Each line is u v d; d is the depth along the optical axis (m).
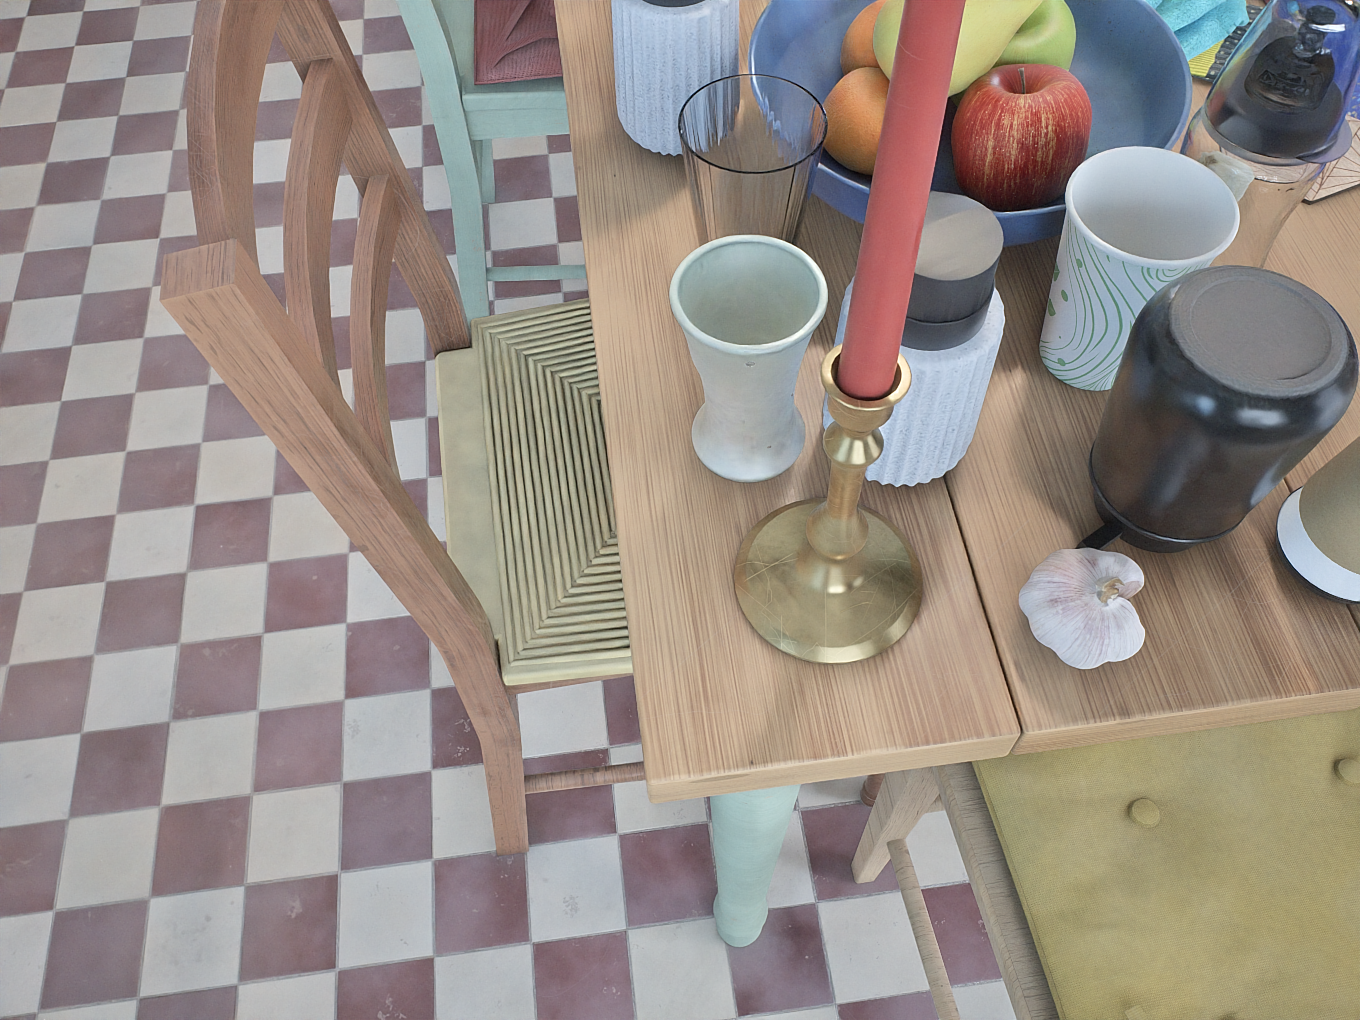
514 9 1.267
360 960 1.191
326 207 0.764
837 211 0.701
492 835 1.259
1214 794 0.782
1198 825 0.774
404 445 1.542
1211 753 0.796
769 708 0.529
